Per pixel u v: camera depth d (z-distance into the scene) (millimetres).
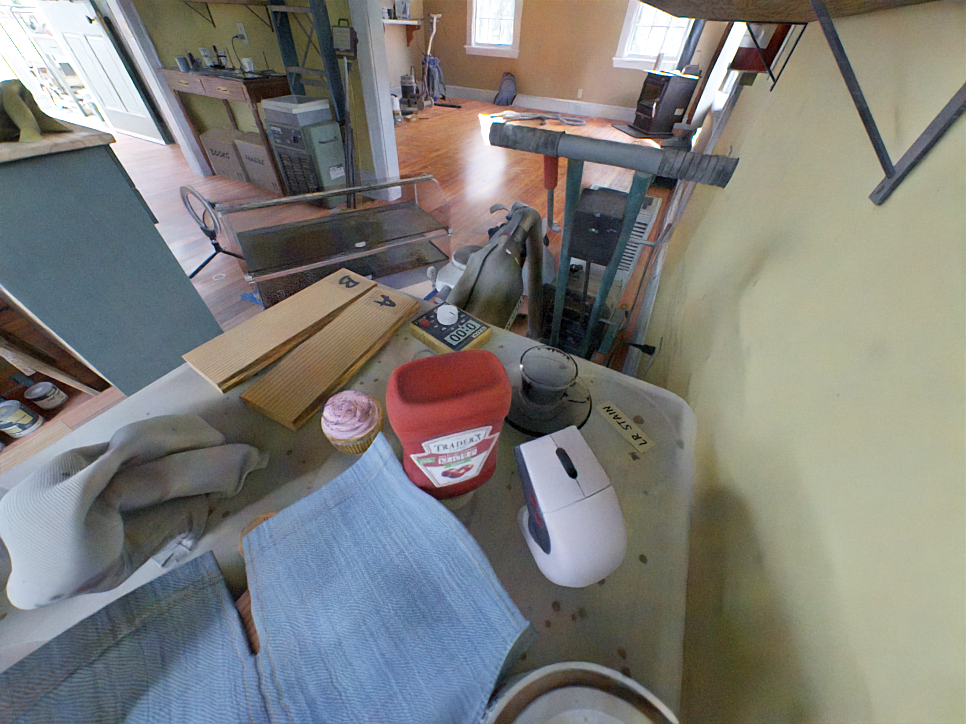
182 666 217
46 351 1422
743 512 302
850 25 526
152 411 378
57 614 250
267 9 2258
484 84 6286
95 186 994
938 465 168
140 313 1200
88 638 208
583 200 579
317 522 282
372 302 508
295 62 2358
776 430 303
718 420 424
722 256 714
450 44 6155
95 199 1003
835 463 227
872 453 204
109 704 200
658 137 4752
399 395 202
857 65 443
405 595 243
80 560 206
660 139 4740
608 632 255
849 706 164
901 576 164
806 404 278
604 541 241
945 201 226
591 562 239
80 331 1079
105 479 224
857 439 218
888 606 164
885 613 164
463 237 2332
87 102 4181
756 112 980
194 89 2445
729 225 761
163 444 271
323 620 234
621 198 567
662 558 292
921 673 143
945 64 279
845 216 332
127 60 3243
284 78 2384
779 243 458
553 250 2247
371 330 462
